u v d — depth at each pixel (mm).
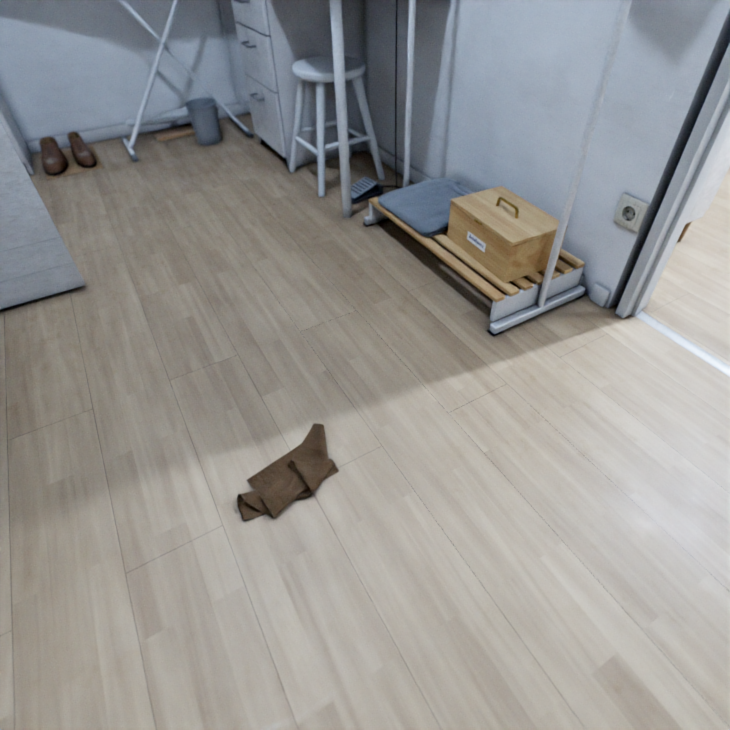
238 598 881
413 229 1623
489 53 1526
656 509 996
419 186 1787
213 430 1161
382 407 1205
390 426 1162
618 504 1005
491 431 1147
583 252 1483
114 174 2259
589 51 1239
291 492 1023
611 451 1101
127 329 1440
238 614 861
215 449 1121
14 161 1299
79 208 2014
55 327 1451
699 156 1121
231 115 2635
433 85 1814
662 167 1183
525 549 939
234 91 2779
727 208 1931
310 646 823
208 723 748
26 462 1102
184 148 2483
